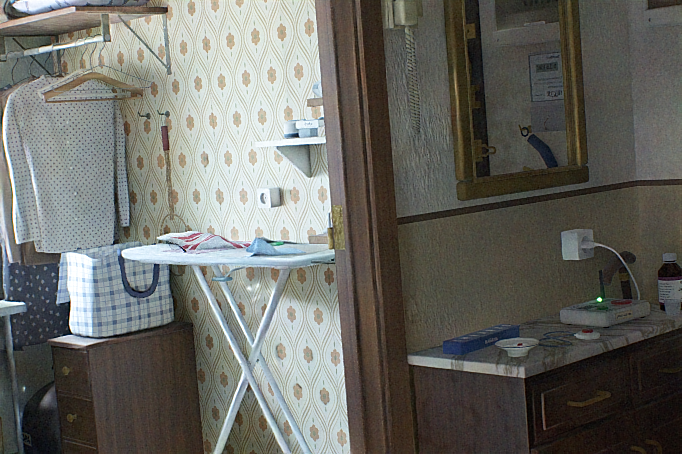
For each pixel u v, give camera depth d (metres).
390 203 2.414
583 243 2.813
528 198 2.745
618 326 2.577
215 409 4.432
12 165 4.296
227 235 4.264
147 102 4.515
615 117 2.984
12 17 4.479
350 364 2.469
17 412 4.274
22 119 4.325
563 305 2.841
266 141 3.795
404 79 2.459
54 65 4.946
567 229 2.849
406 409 2.451
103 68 4.696
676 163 2.968
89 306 4.200
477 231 2.622
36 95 4.366
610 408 2.454
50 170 4.411
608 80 2.962
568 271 2.853
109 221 4.575
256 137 4.090
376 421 2.434
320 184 3.891
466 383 2.364
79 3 4.197
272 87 4.003
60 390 4.305
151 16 4.435
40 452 4.642
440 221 2.538
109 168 4.571
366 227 2.391
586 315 2.588
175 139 4.417
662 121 2.983
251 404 4.277
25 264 4.450
